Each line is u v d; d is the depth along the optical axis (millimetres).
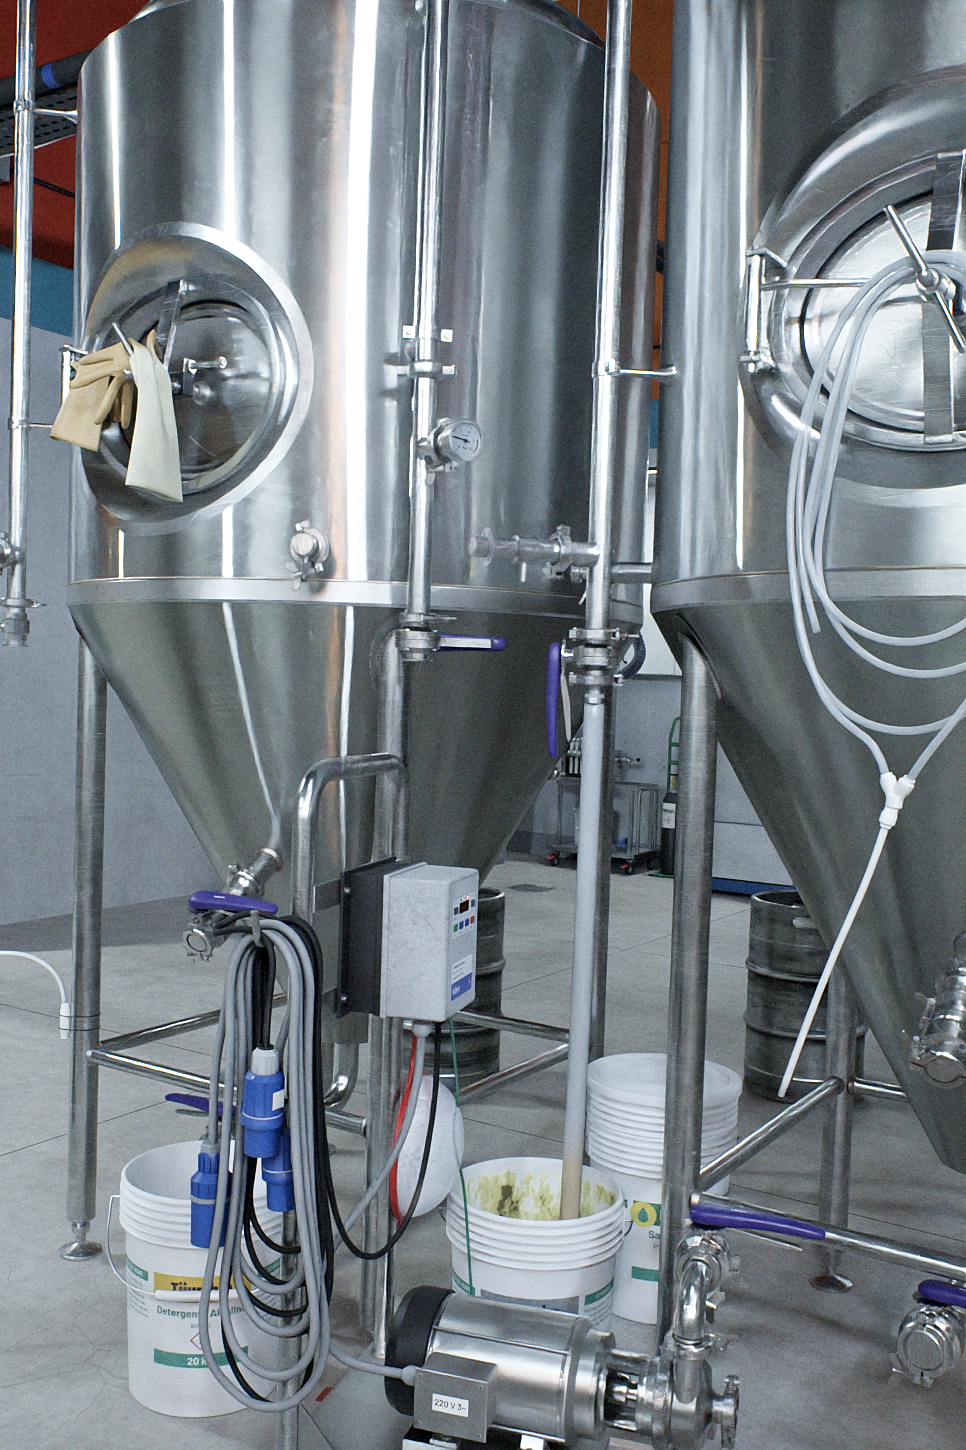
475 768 2582
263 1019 1784
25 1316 2576
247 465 2380
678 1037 2118
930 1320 1915
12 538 2766
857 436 1820
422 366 2183
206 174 2335
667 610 2136
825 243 1861
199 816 2712
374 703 2427
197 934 2435
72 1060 2825
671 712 9128
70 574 2668
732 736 2152
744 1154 2339
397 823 2112
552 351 2427
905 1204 3287
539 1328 1867
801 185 1839
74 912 2815
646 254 2674
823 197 1847
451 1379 1790
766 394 1900
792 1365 2485
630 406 2628
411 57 2289
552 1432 1819
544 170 2395
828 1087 2728
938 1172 3514
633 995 5405
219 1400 2249
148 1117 3743
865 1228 3131
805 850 2116
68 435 2502
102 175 2503
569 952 6226
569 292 2446
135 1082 4055
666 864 8795
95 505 2525
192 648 2430
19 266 2744
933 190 1733
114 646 2575
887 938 2054
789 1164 3537
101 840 2821
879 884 2006
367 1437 1918
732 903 7798
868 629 1786
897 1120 3931
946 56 1693
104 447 2557
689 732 2100
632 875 8811
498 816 2720
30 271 2759
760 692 1993
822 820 2030
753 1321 2653
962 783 1832
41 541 6521
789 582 1844
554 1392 1809
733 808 8044
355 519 2312
